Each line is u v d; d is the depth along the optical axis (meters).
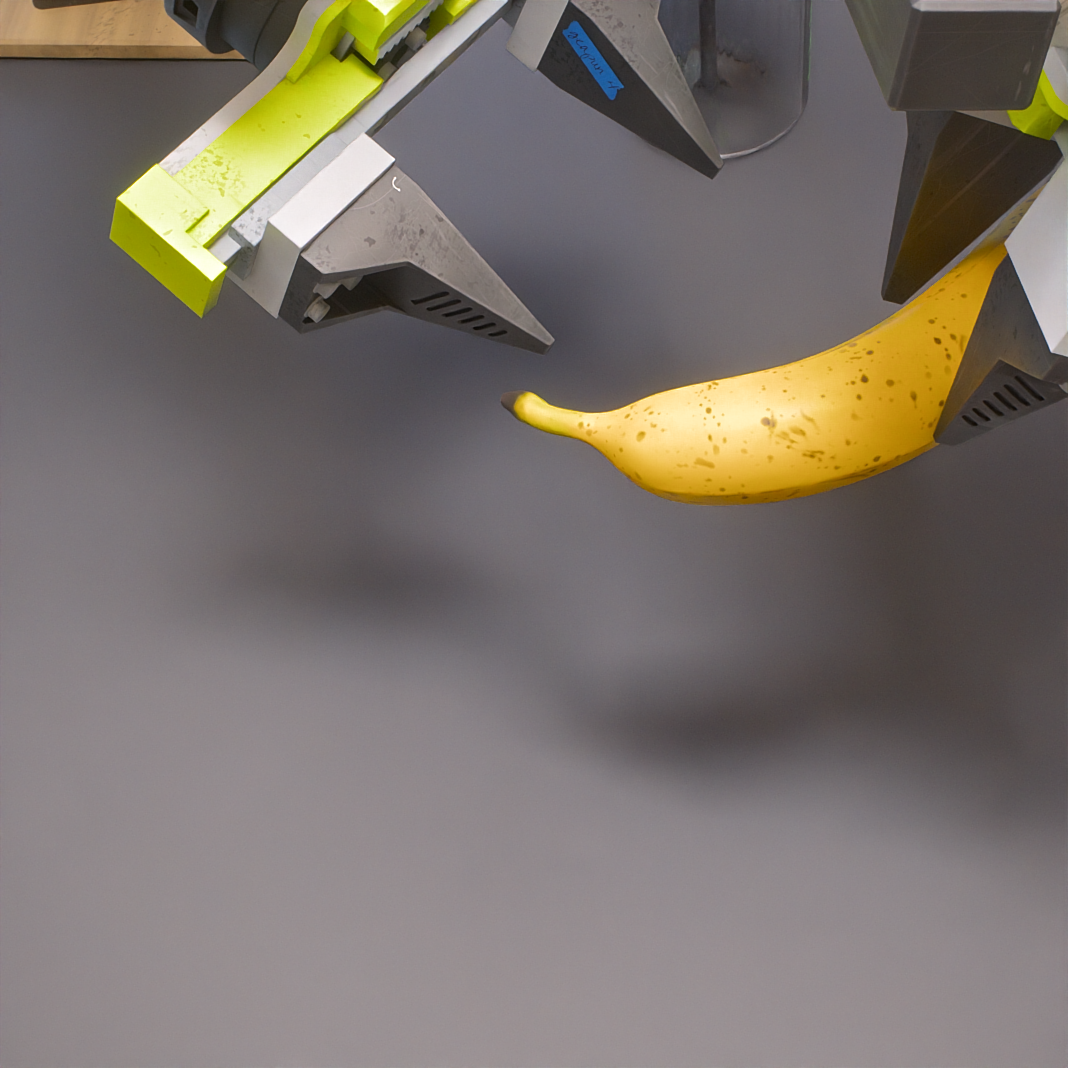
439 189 0.885
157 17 0.945
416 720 0.735
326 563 0.777
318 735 0.735
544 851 0.703
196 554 0.784
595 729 0.728
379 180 0.596
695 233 0.860
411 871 0.702
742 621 0.750
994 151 0.584
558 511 0.784
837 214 0.861
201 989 0.682
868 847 0.695
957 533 0.765
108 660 0.759
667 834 0.703
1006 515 0.769
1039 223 0.525
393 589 0.768
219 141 0.598
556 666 0.744
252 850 0.710
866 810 0.703
